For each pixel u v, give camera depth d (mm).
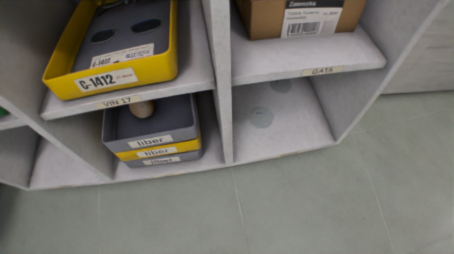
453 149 624
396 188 572
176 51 308
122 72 266
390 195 563
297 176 614
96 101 291
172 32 287
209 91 649
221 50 241
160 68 274
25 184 489
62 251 497
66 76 249
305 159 639
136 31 353
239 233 540
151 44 332
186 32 359
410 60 589
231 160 520
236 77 305
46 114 286
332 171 616
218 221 557
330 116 569
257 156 545
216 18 205
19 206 558
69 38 318
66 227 534
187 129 417
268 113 607
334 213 553
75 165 535
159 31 349
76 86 268
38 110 284
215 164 537
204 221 558
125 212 567
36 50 287
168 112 485
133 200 585
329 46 337
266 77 315
